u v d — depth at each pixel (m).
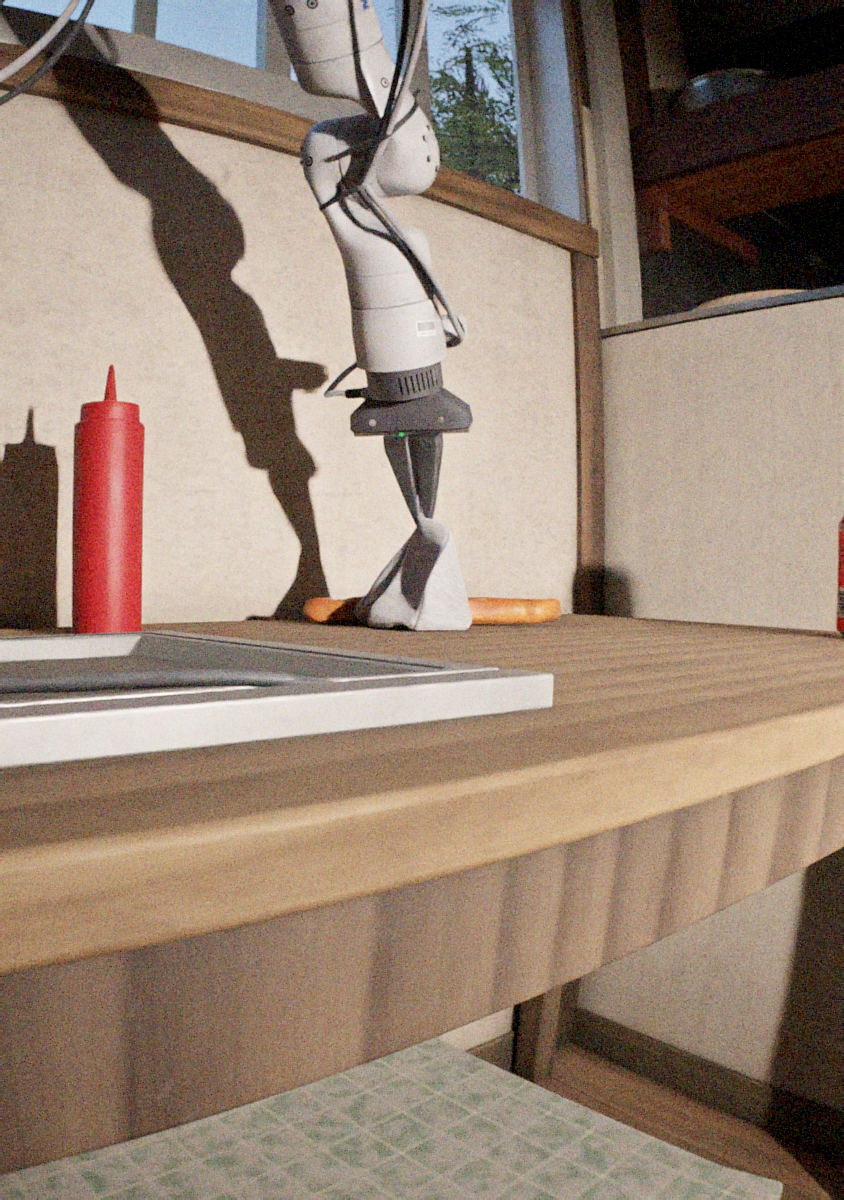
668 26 1.315
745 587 1.066
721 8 1.258
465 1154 0.771
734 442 1.058
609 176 1.194
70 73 0.741
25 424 0.786
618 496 1.222
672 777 0.234
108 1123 0.176
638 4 1.251
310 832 0.166
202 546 0.903
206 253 0.869
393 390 0.704
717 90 1.111
